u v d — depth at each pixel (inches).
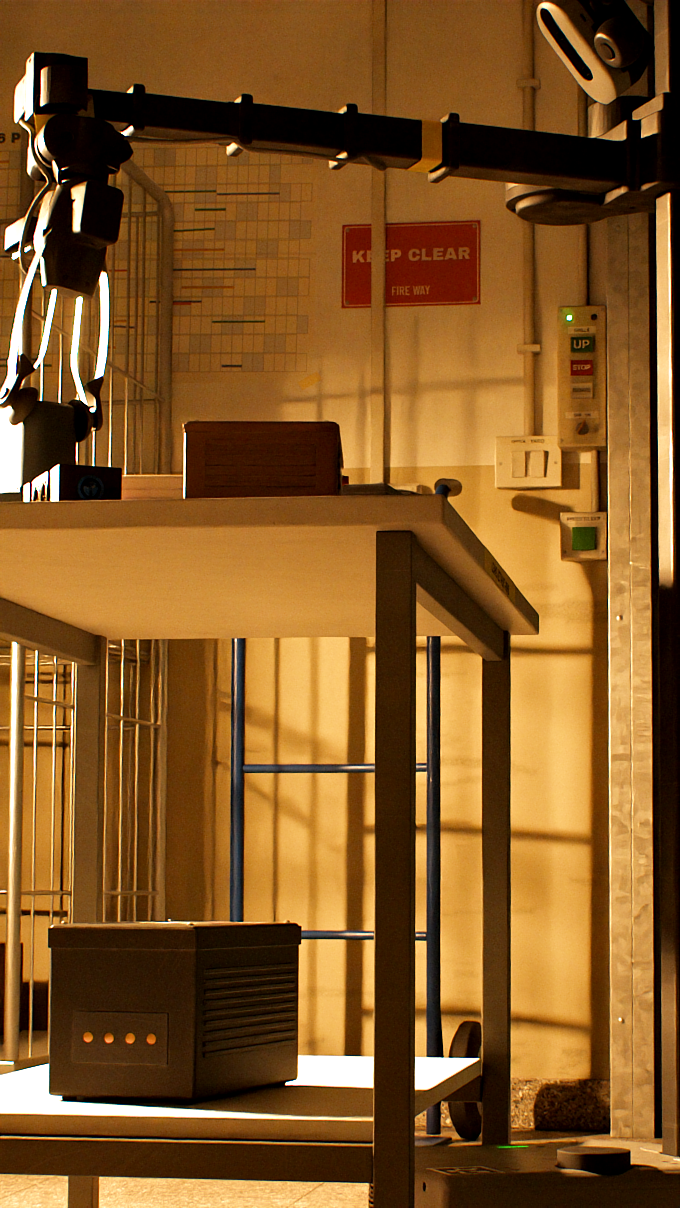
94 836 115.02
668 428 103.03
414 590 82.24
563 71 186.72
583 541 181.22
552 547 183.14
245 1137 81.75
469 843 181.81
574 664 182.01
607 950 179.53
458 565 90.66
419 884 182.04
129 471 188.53
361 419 186.27
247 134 98.90
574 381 181.78
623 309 178.52
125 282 190.01
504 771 112.51
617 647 176.09
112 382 172.21
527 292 184.53
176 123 98.30
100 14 192.64
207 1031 87.16
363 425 186.20
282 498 81.37
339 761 183.85
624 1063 173.04
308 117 100.14
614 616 176.35
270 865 183.82
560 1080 178.51
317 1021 182.11
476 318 185.76
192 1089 86.18
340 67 189.33
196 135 98.98
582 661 181.95
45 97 93.48
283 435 85.16
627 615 176.22
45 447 91.90
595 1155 94.87
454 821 182.13
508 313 185.44
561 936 180.13
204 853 184.64
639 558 176.51
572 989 179.62
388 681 81.41
